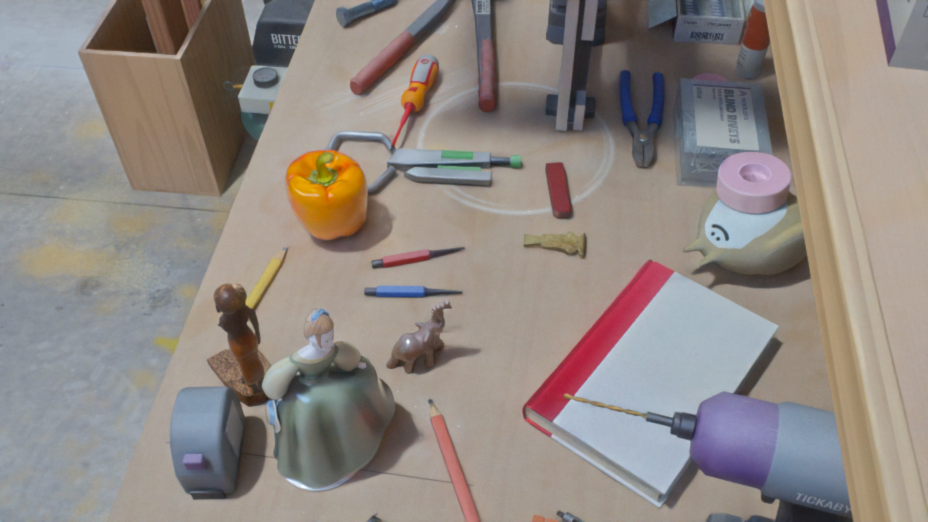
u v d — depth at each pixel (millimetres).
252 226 990
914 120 399
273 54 2031
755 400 557
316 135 1088
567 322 901
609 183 1030
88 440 1723
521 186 1028
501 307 914
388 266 948
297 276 943
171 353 1854
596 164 1051
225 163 2161
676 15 1180
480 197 1017
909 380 310
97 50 1870
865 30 443
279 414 729
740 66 1145
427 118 1107
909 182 374
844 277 326
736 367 829
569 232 966
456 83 1152
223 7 2063
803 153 389
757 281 934
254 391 827
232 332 753
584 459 799
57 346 1868
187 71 1892
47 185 2181
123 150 2070
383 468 797
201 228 2084
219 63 2068
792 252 892
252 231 986
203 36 1961
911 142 390
